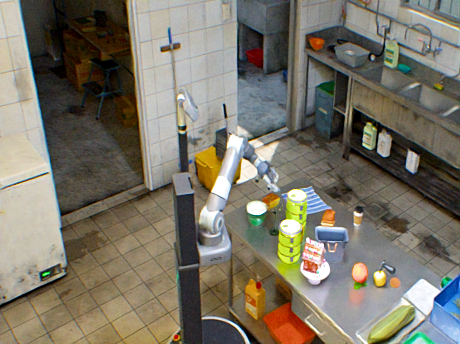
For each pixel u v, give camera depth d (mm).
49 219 4005
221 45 5300
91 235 4751
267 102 7100
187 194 2823
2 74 3986
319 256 3056
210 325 3687
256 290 3765
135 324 4021
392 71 5812
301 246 3427
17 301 4092
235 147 3090
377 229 5185
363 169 6013
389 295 3154
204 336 3608
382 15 5888
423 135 5191
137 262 4538
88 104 6619
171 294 4289
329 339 3030
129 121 6252
